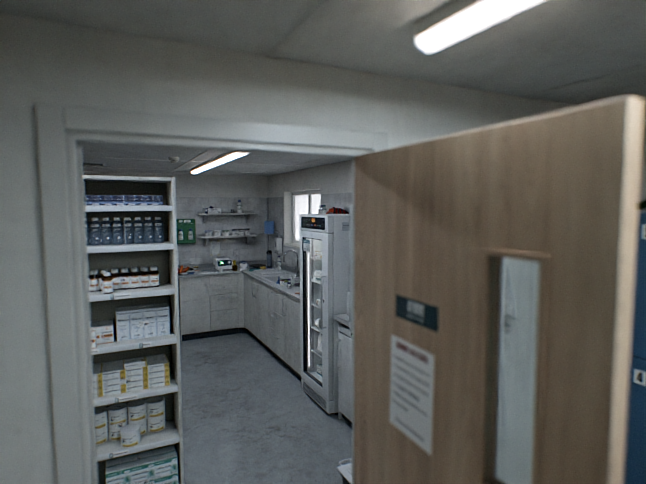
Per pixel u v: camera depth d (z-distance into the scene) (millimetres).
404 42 1286
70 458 1215
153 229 2563
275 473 2969
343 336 3551
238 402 4050
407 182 1287
